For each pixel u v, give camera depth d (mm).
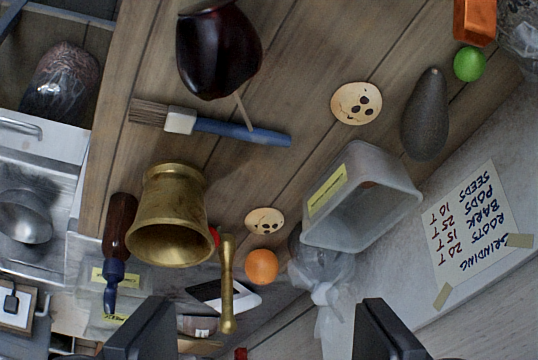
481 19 139
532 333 389
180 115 465
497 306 451
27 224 814
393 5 384
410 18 396
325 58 435
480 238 485
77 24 1061
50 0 1193
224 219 660
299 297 925
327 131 522
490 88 472
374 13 392
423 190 611
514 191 449
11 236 786
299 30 406
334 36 414
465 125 524
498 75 456
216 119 495
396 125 520
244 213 650
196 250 551
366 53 432
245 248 734
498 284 460
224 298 620
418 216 609
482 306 474
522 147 448
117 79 436
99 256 736
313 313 855
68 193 775
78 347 3154
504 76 457
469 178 526
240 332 1093
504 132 481
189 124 474
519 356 395
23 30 1041
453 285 508
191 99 469
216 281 825
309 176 589
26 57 1118
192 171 549
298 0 379
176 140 518
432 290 543
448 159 574
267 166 567
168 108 466
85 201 603
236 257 758
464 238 511
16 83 1189
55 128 815
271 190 609
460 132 534
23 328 773
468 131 533
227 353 1243
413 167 588
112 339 78
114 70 426
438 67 447
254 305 873
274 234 703
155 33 396
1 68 1131
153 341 88
